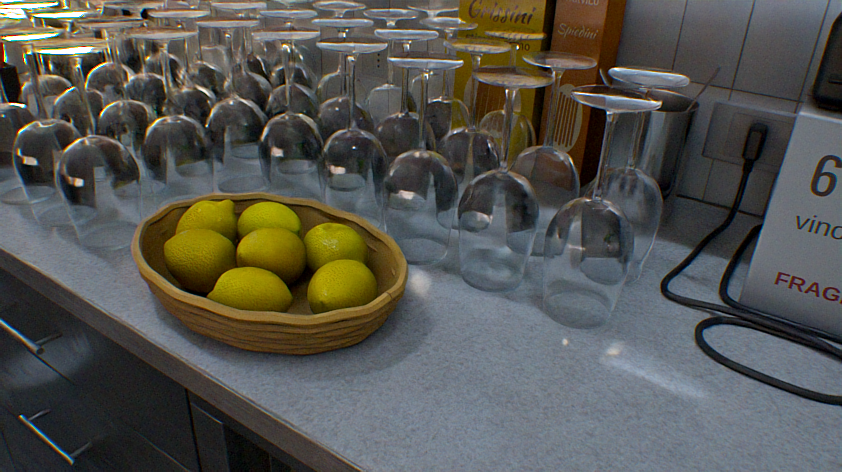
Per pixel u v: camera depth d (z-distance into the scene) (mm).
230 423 557
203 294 596
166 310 582
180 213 663
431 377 516
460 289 634
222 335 526
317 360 529
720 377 529
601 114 843
